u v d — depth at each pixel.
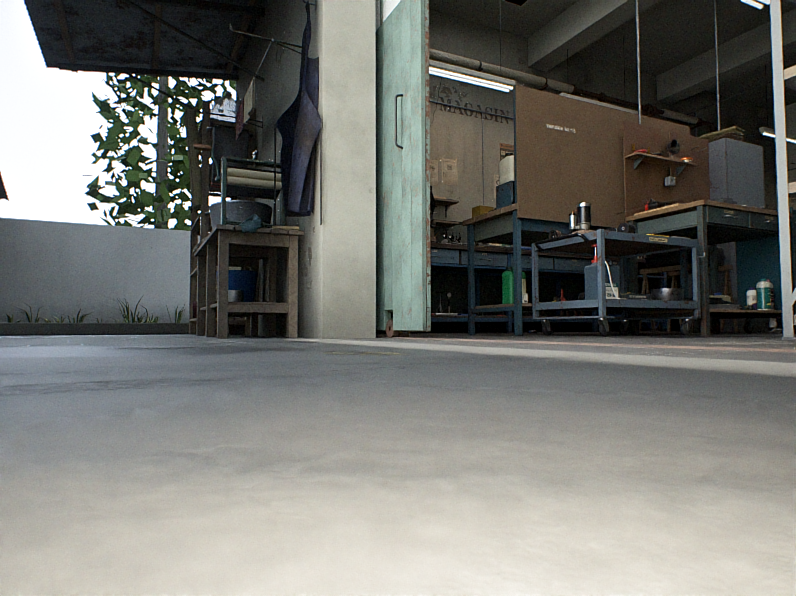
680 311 3.621
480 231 4.131
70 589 0.108
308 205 2.842
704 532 0.137
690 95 7.570
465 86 6.308
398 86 2.829
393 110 2.879
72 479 0.187
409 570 0.116
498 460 0.211
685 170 4.351
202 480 0.185
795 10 6.134
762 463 0.206
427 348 1.377
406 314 2.694
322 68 2.830
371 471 0.196
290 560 0.121
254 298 3.635
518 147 3.662
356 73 2.903
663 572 0.114
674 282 5.173
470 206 6.259
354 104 2.889
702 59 7.140
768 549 0.126
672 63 7.424
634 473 0.192
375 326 2.882
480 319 5.447
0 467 0.203
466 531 0.138
